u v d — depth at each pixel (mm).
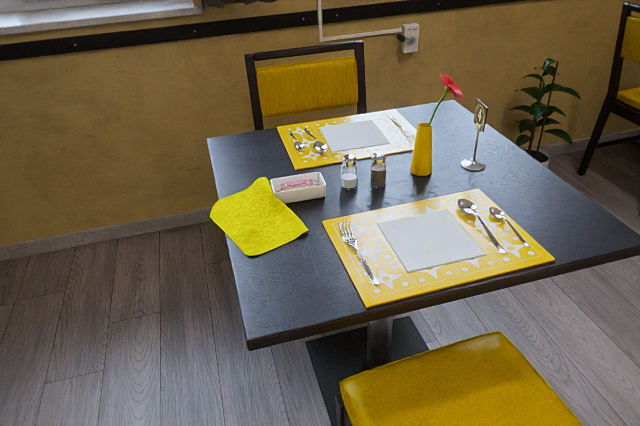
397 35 2092
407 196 1133
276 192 1104
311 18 2011
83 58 1873
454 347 1131
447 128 1421
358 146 1338
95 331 1836
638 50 2130
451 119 1471
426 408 1003
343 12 2033
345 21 2069
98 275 2100
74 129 2005
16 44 1777
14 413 1562
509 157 1263
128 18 1825
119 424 1514
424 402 1014
